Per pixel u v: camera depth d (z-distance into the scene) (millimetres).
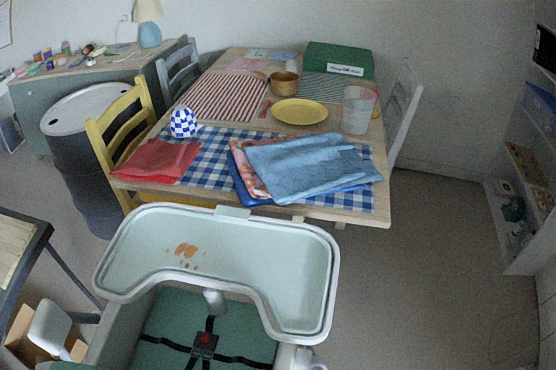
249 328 759
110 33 1703
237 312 790
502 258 1568
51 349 465
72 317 557
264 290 655
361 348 1262
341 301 1435
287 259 724
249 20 1569
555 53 1034
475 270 1524
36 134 1897
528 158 1597
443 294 1435
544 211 1263
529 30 1097
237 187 863
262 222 792
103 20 1624
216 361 692
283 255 732
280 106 1184
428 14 1312
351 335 1310
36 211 1768
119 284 660
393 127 1911
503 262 1547
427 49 1476
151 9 1411
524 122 1554
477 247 1635
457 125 1778
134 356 681
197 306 797
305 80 1367
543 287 1305
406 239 1687
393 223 1767
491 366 1100
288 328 597
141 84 1186
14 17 1505
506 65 1362
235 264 712
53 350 470
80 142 1164
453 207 1860
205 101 1216
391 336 1296
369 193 882
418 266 1562
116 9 1560
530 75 1302
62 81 1526
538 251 1294
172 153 955
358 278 1522
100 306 1164
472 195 1941
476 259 1576
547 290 1262
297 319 621
